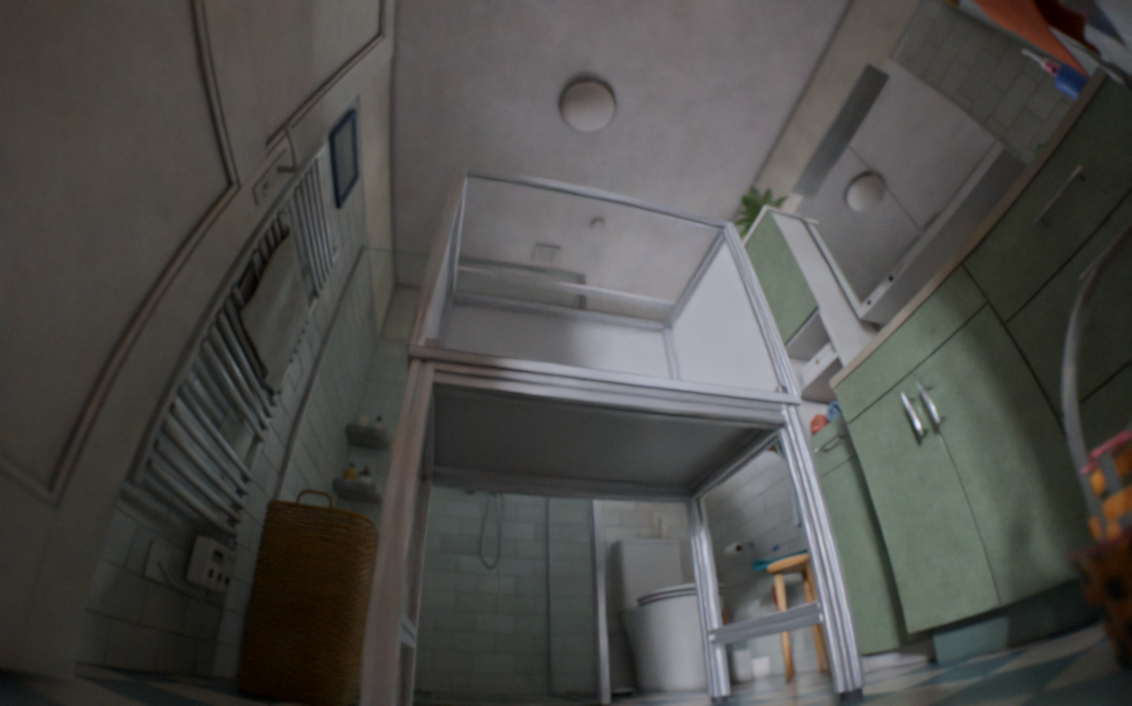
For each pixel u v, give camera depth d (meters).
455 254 1.638
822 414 1.579
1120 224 0.477
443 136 2.415
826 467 1.460
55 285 0.357
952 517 0.814
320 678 0.885
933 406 0.890
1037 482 0.627
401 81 2.132
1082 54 0.527
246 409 1.057
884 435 1.064
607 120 2.317
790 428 1.061
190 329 0.660
